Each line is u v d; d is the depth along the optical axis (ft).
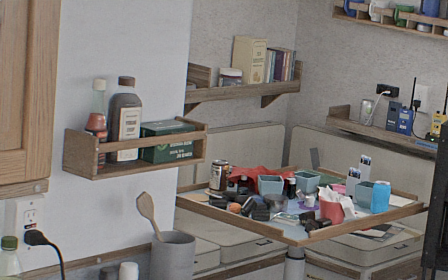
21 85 6.066
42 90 6.147
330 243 15.843
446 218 15.094
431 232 14.354
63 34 7.531
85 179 8.007
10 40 5.901
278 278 16.026
